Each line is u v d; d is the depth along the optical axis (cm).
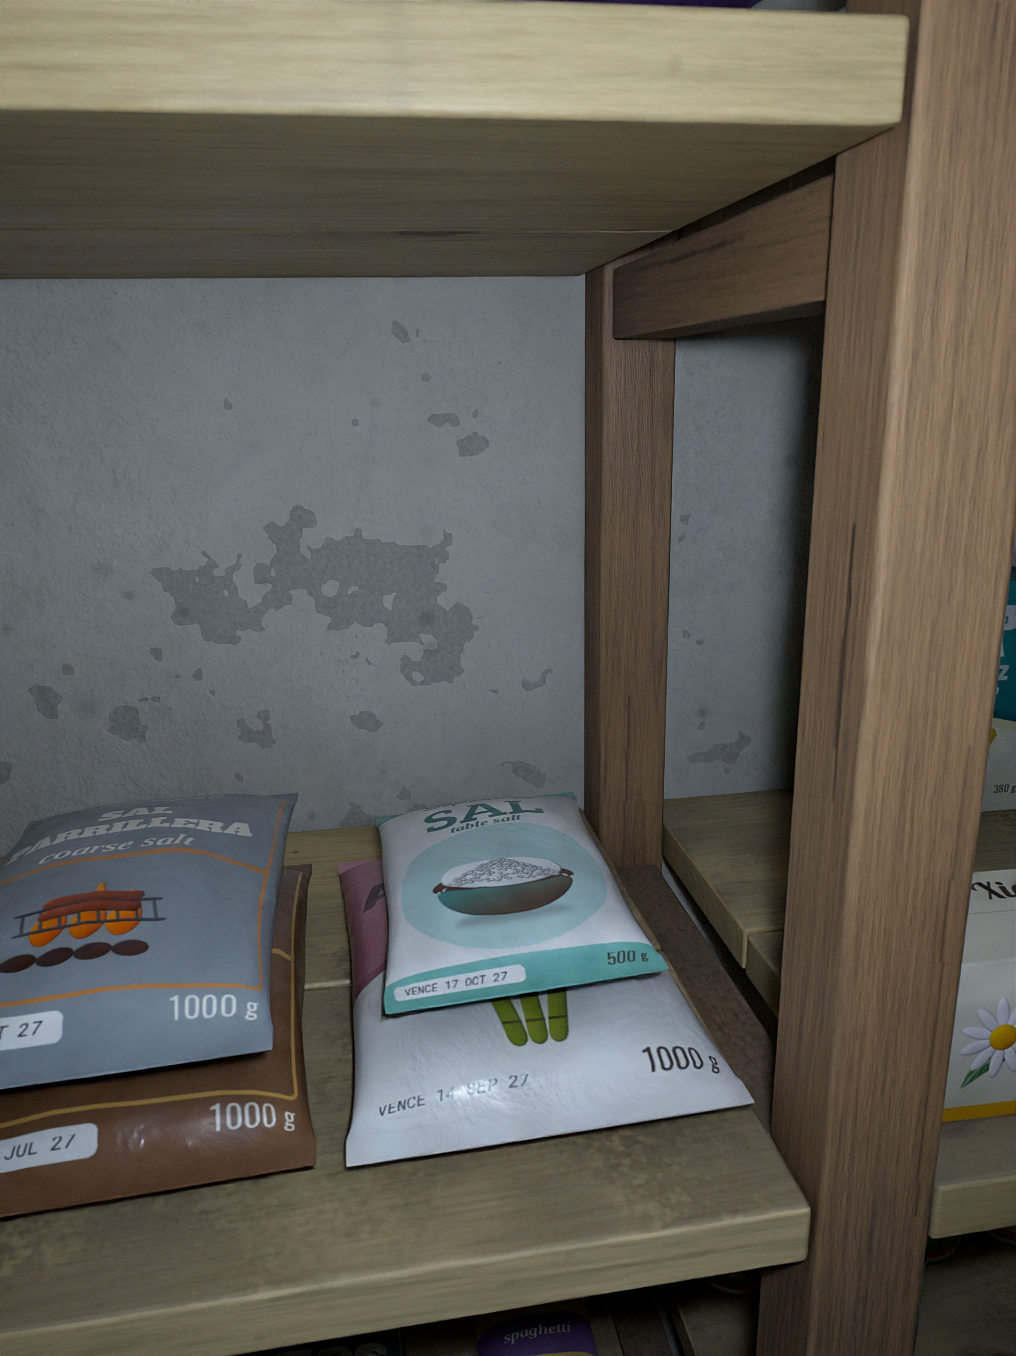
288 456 55.5
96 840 41.2
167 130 22.6
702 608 62.1
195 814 44.2
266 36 20.9
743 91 22.7
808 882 31.8
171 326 52.7
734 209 44.6
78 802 59.0
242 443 54.9
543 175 28.3
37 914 35.9
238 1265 30.9
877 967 30.1
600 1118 34.3
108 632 56.6
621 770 59.2
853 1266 33.4
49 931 34.9
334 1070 39.7
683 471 59.5
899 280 24.5
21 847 43.3
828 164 36.0
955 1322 63.8
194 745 59.2
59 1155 32.4
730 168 27.9
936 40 22.9
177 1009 32.3
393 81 21.5
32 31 20.2
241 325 53.3
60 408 52.9
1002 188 24.1
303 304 53.5
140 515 55.1
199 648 57.7
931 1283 66.5
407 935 37.7
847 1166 32.1
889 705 27.6
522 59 21.8
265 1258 31.1
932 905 29.8
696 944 52.4
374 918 44.2
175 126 22.3
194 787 60.0
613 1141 35.6
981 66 23.3
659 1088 35.6
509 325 55.5
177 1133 33.1
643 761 59.3
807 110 23.1
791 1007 33.7
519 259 47.0
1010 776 61.3
